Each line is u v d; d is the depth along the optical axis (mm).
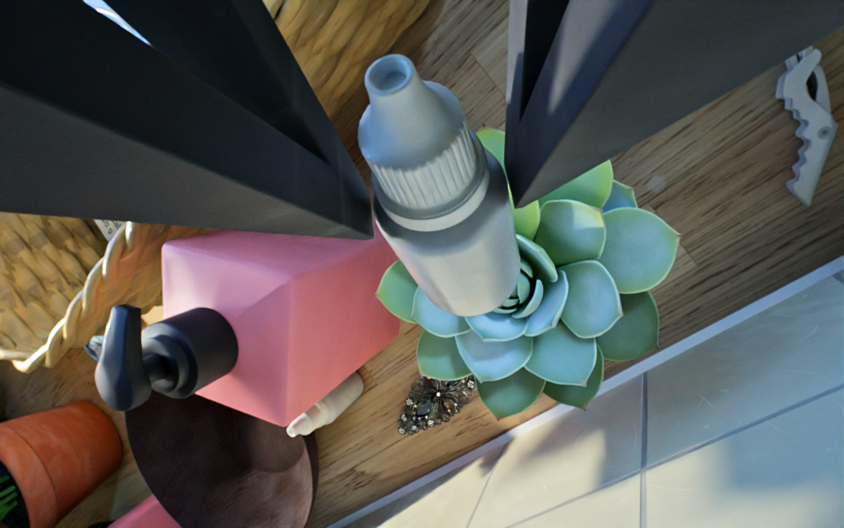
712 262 270
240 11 61
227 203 57
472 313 120
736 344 248
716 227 266
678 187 269
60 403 535
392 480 386
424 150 72
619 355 216
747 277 266
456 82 302
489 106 298
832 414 164
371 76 67
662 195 273
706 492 170
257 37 64
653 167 272
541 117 63
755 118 250
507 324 211
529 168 74
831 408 167
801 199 240
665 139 266
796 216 252
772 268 260
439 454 364
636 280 201
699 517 162
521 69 70
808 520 135
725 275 269
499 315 215
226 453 446
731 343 252
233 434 440
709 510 162
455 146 73
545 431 308
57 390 532
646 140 270
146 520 416
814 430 163
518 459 298
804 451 158
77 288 377
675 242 188
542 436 304
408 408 359
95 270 269
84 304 278
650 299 207
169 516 431
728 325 270
